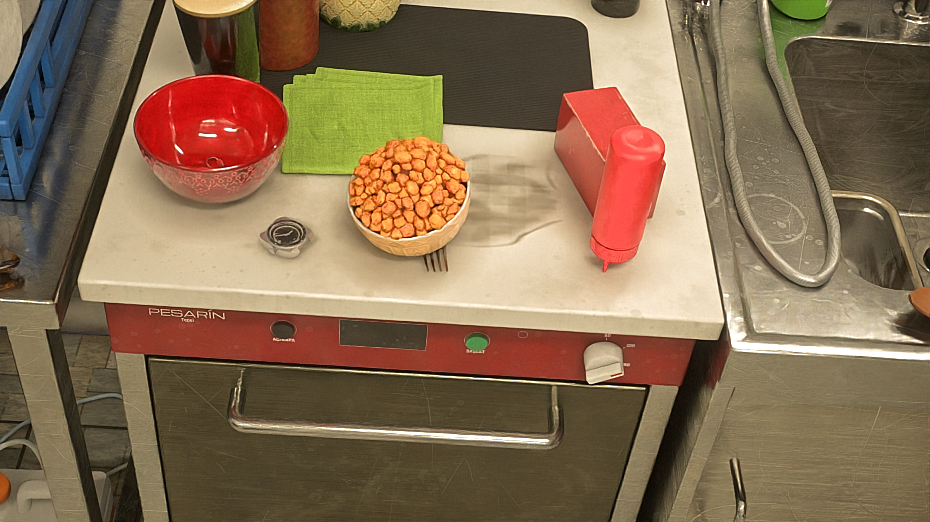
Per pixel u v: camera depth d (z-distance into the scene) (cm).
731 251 127.7
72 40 138.6
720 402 124.8
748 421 131.8
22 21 125.7
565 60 147.0
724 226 130.3
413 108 137.4
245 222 123.7
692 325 120.2
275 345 127.0
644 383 130.9
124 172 127.3
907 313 124.2
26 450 204.5
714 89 147.7
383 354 127.9
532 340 126.2
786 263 125.9
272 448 139.8
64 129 131.2
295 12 135.8
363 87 139.4
